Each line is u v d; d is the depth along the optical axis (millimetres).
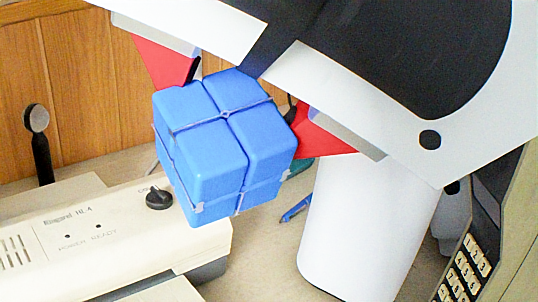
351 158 260
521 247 117
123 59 572
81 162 633
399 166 226
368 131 81
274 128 120
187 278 371
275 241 414
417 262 327
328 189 292
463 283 165
